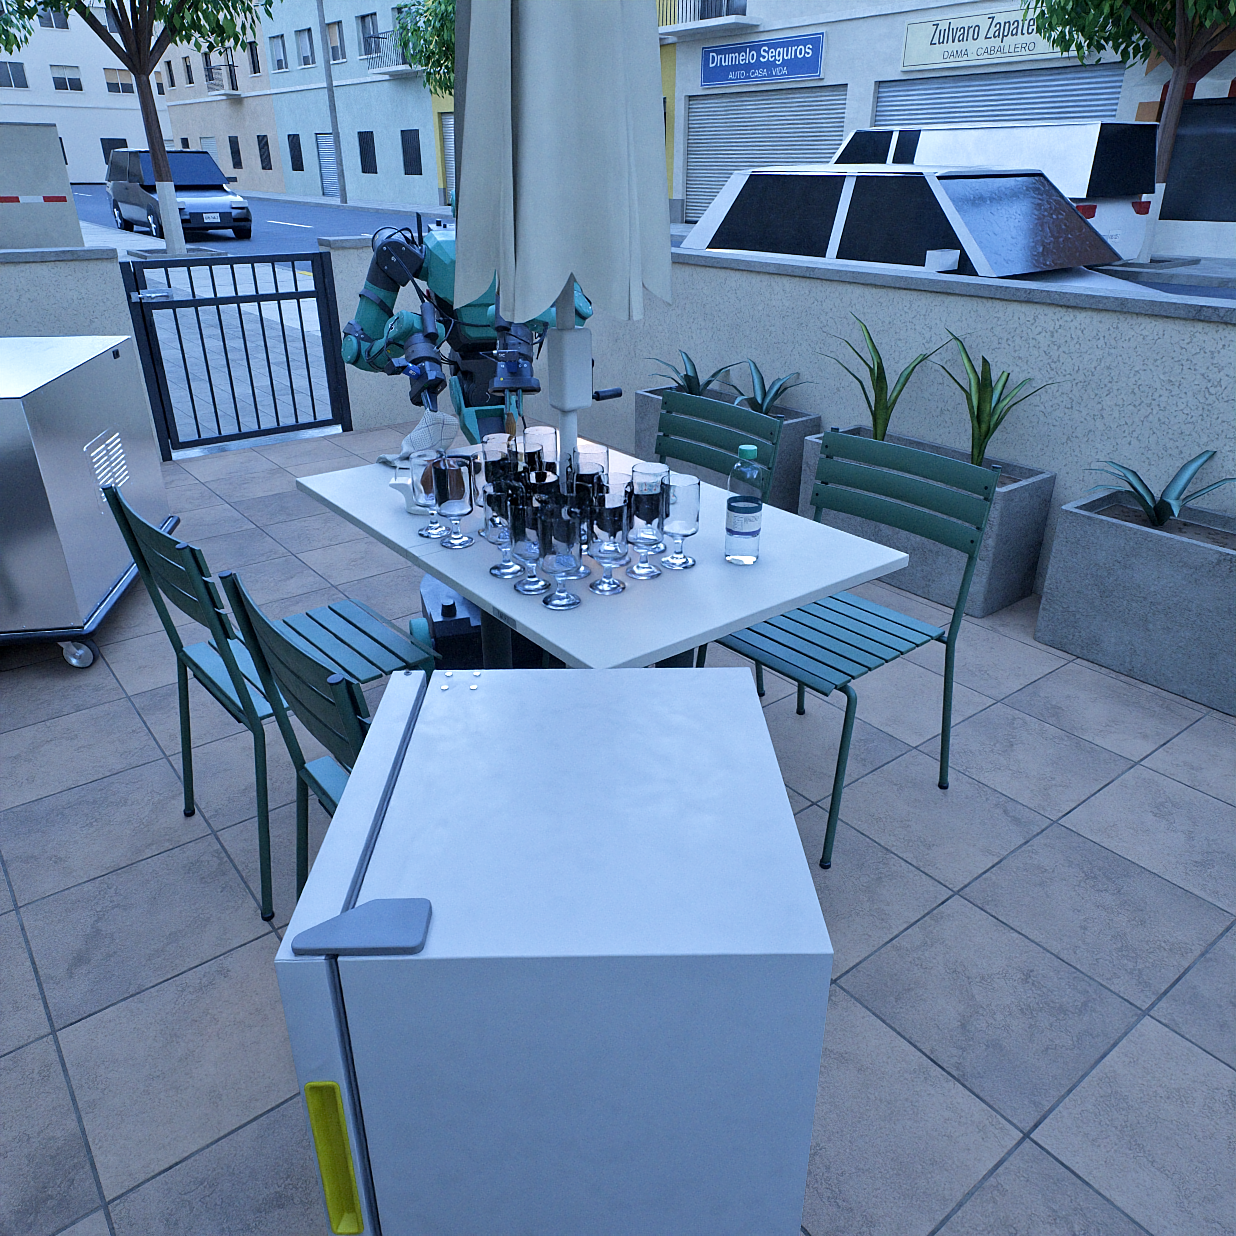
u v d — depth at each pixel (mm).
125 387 3366
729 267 4233
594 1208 903
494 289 2580
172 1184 1487
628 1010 794
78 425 2940
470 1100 837
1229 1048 1714
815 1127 1568
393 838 900
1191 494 2888
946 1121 1580
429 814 933
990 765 2500
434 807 943
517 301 1673
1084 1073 1665
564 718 1092
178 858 2169
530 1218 908
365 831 909
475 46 1631
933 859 2164
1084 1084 1645
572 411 1938
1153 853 2187
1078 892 2070
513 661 2889
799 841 895
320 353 7798
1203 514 2928
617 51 1557
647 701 1127
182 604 1833
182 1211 1449
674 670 1195
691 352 4592
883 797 2373
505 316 1692
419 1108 840
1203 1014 1780
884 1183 1485
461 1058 815
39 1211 1452
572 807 942
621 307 1696
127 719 2705
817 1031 809
